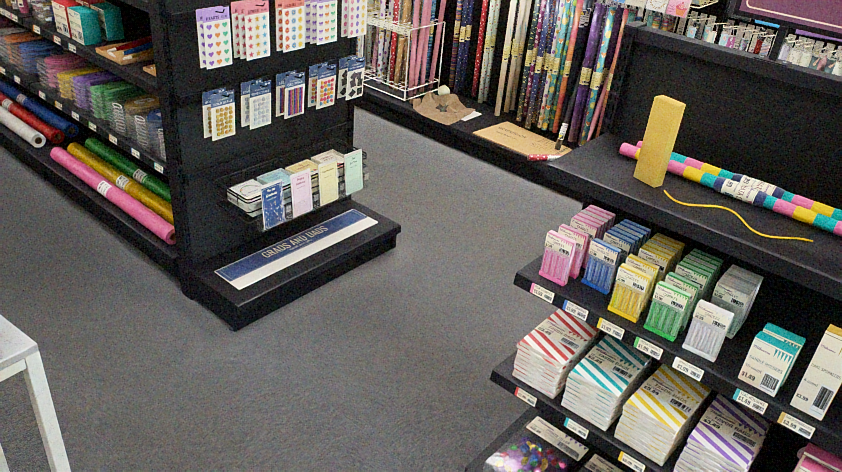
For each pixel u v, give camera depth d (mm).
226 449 2218
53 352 2526
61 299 2783
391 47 4493
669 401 1642
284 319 2786
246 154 2769
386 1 4833
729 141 1632
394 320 2836
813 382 1350
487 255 3304
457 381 2563
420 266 3181
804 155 1535
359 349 2670
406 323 2825
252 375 2506
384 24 4362
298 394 2445
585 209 1776
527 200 3806
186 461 2166
